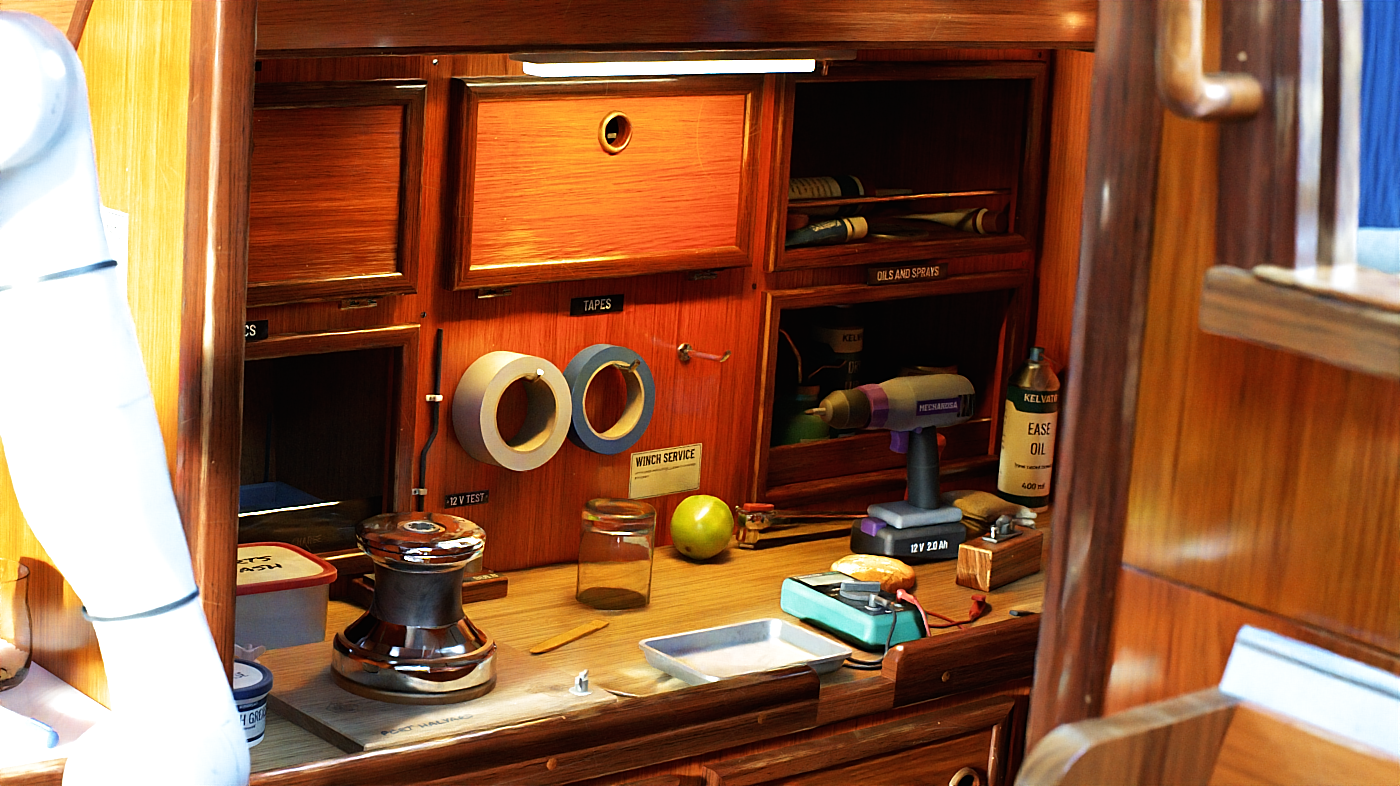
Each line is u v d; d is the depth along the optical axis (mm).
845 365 3182
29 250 1596
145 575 1598
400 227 2620
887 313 3364
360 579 2676
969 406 2872
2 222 1609
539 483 2800
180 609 1615
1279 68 1169
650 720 2320
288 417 2895
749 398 2940
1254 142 1186
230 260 2018
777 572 2831
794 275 2942
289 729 2306
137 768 1562
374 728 2265
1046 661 1333
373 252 2612
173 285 2073
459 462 2737
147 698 1623
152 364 2111
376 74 2589
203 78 1995
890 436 3094
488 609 2668
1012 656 2575
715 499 2861
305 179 2552
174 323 2077
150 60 2077
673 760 2373
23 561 2335
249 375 2899
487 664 2356
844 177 3200
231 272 2021
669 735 2337
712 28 2555
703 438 2914
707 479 2929
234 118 1996
